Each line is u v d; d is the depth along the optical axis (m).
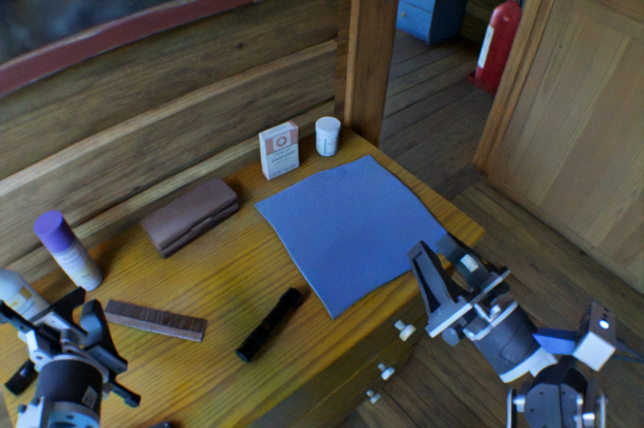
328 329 0.585
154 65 0.556
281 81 0.744
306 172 0.802
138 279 0.630
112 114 0.559
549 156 1.605
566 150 1.527
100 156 0.585
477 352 1.389
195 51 0.587
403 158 2.069
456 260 0.421
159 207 0.731
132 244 0.675
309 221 0.715
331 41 0.772
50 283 0.615
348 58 0.819
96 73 0.503
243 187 0.771
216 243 0.683
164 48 0.550
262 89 0.726
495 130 1.825
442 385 1.310
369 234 0.699
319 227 0.706
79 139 0.551
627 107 1.242
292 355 0.557
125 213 0.686
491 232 1.759
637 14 1.056
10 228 0.540
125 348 0.551
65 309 0.328
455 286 0.334
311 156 0.834
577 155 1.497
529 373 1.330
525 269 1.629
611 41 1.173
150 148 0.642
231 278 0.638
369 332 0.587
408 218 0.724
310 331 0.582
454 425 1.218
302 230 0.701
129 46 0.512
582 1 1.176
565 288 1.565
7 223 0.532
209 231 0.699
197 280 0.633
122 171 0.630
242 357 0.549
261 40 0.655
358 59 0.815
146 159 0.649
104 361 0.341
